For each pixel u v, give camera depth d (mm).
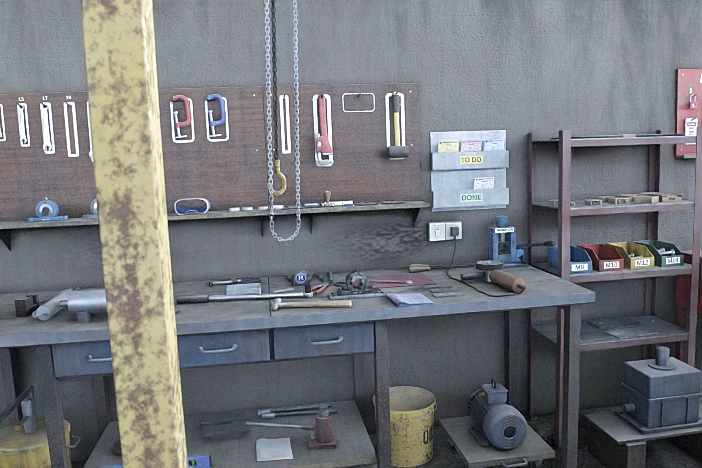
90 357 2150
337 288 2617
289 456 2449
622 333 2945
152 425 630
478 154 2978
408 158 2949
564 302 2362
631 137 2742
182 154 2785
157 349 621
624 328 3043
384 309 2253
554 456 2573
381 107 2897
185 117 2766
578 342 2453
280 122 2834
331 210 2768
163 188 648
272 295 2455
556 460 2763
